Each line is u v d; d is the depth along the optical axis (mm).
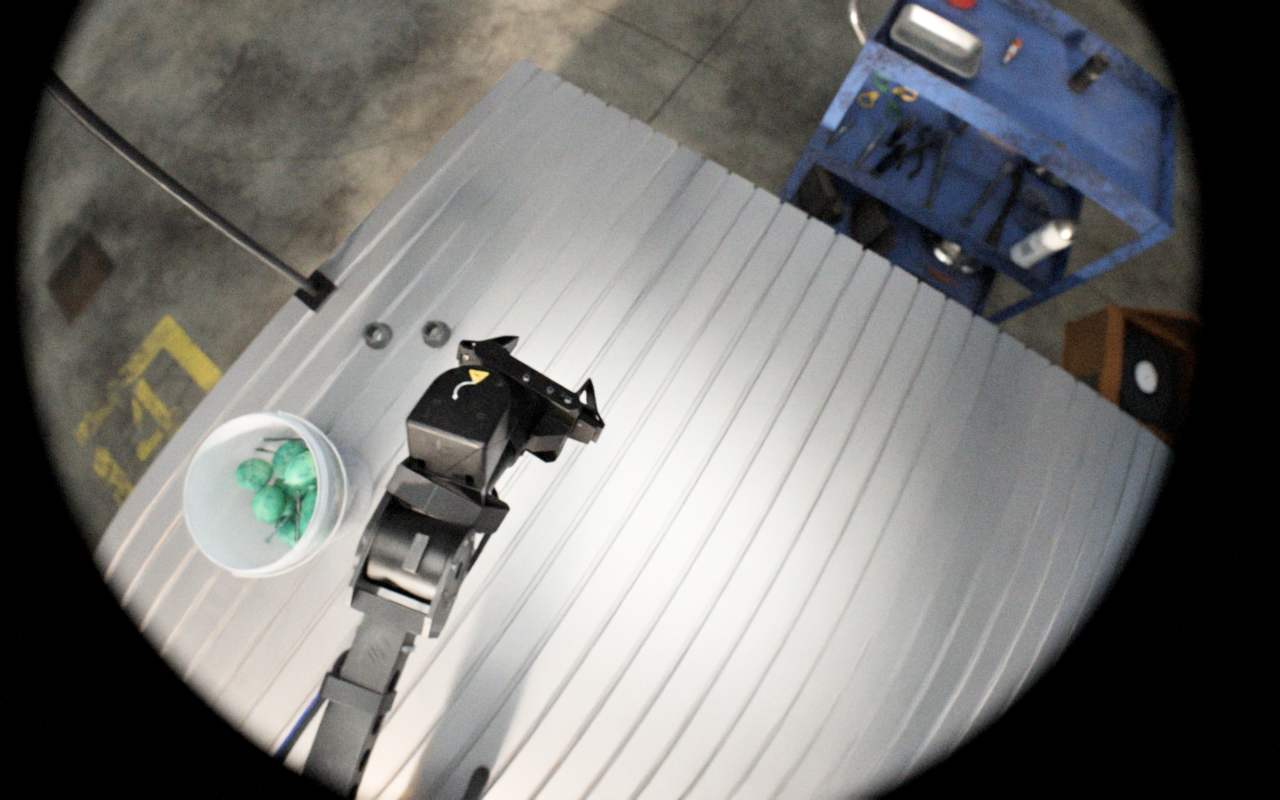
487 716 660
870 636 699
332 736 267
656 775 622
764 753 631
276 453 682
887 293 901
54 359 1582
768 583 734
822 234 945
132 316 1655
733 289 902
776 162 1909
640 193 990
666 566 734
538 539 747
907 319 882
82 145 1956
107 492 1417
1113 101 1017
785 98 2028
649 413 831
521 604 722
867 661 677
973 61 1017
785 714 658
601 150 1017
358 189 1855
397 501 373
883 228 1464
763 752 633
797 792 605
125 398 1542
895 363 852
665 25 2177
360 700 280
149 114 2009
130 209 1825
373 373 841
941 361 853
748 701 665
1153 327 1434
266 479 657
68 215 1817
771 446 800
